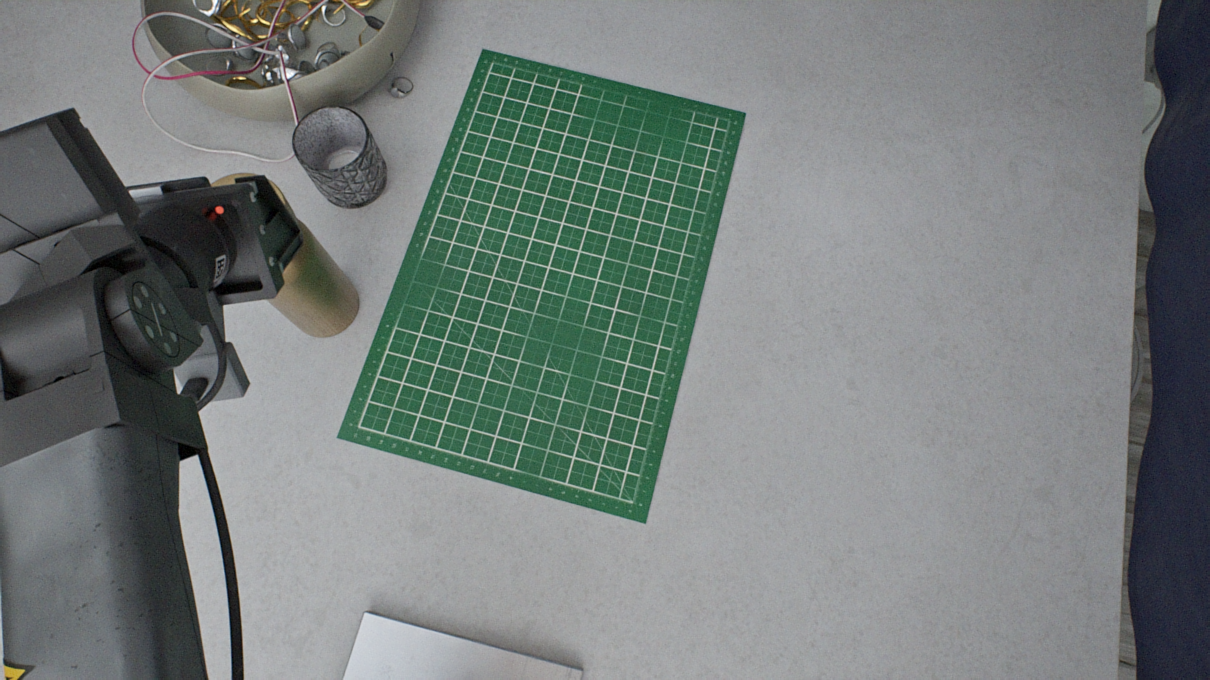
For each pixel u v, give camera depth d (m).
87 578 0.275
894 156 0.840
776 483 0.733
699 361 0.767
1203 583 0.625
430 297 0.778
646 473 0.730
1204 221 0.744
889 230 0.813
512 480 0.726
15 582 0.276
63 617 0.269
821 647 0.690
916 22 0.893
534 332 0.769
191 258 0.443
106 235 0.357
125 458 0.302
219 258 0.479
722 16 0.890
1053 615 0.702
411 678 0.665
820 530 0.720
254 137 0.831
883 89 0.865
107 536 0.283
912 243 0.810
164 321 0.361
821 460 0.740
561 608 0.695
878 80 0.868
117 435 0.303
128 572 0.278
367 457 0.732
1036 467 0.742
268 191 0.525
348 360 0.760
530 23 0.881
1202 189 0.760
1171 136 0.811
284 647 0.681
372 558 0.705
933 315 0.786
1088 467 0.743
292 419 0.741
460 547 0.709
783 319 0.782
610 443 0.738
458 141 0.831
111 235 0.357
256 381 0.751
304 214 0.805
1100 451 0.748
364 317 0.773
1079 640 0.696
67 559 0.279
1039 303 0.792
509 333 0.768
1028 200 0.827
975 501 0.731
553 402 0.749
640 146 0.834
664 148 0.834
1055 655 0.692
